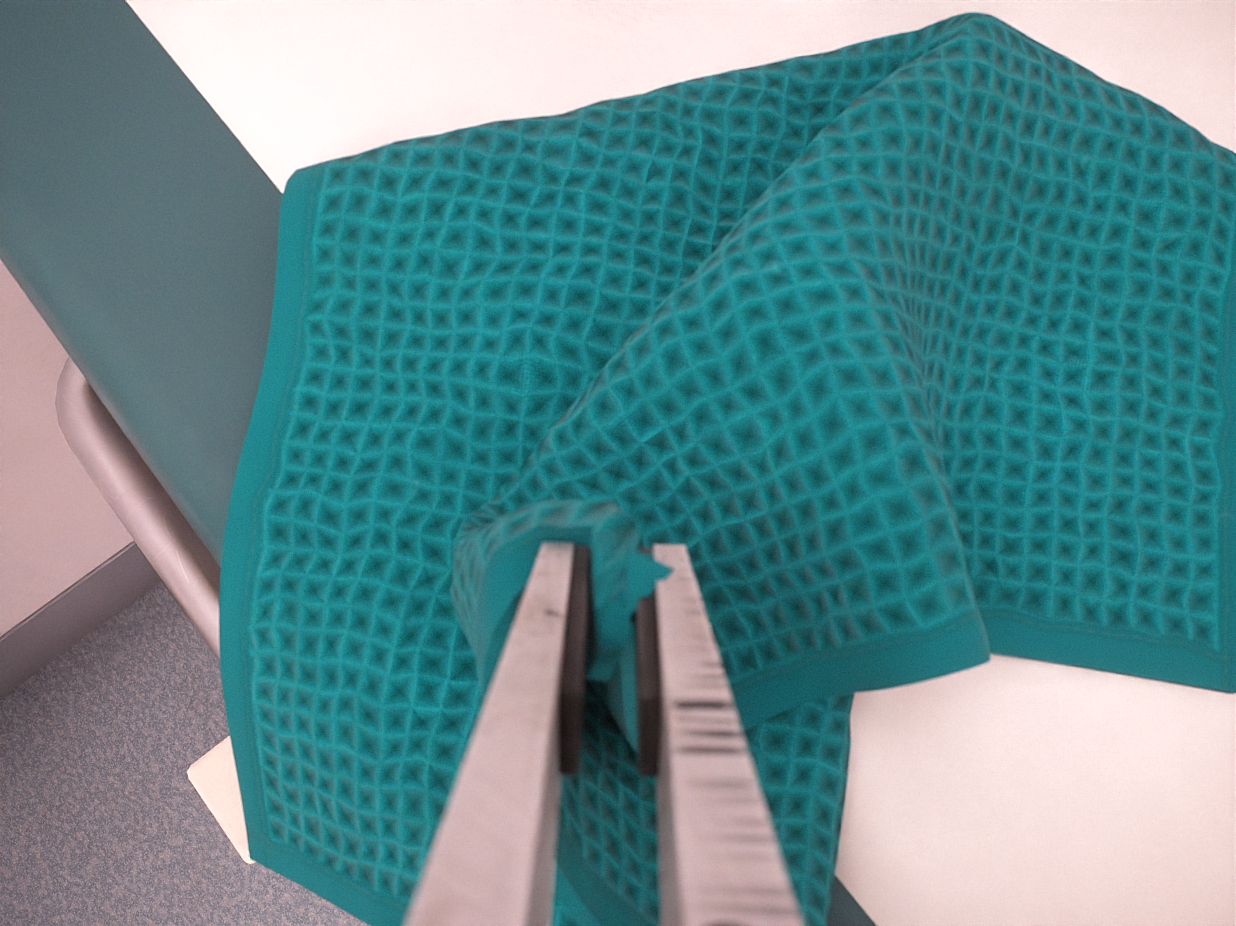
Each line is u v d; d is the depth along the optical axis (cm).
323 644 20.5
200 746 93.6
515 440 20.6
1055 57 21.8
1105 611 20.4
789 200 18.5
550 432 19.8
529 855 6.9
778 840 18.4
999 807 19.7
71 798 92.5
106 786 92.7
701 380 18.3
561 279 20.7
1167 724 20.1
